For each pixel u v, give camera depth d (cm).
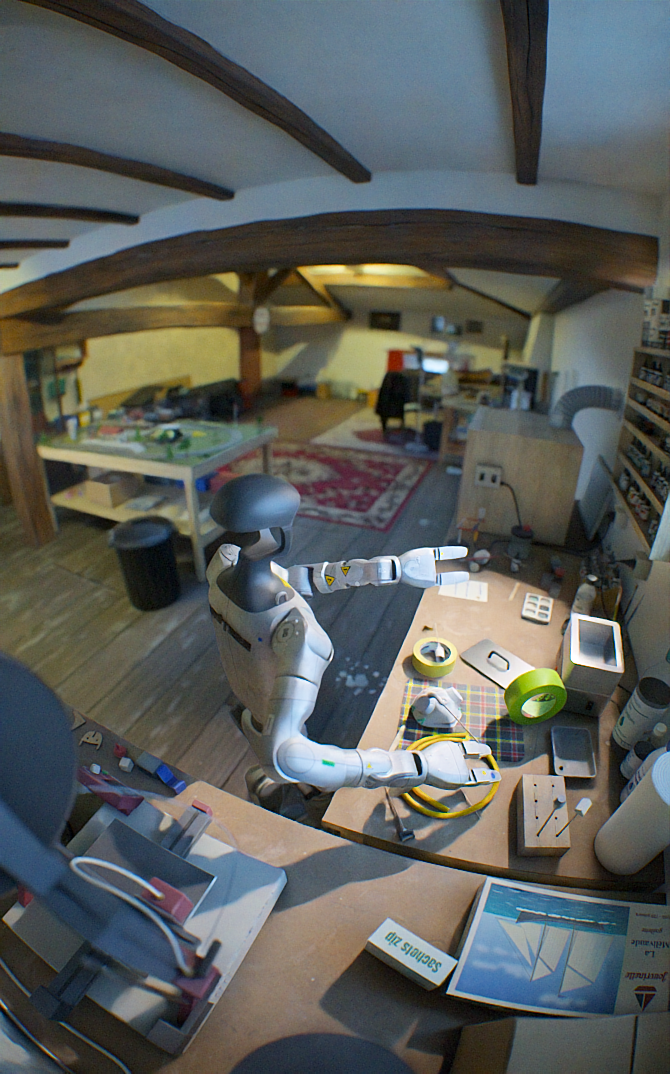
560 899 45.7
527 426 168.4
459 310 751.1
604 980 31.7
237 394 730.9
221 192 140.5
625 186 97.6
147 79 55.4
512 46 41.5
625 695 90.8
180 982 25.9
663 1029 15.9
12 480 285.0
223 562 83.2
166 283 577.0
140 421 325.3
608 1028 18.6
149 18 33.6
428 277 627.9
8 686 21.2
